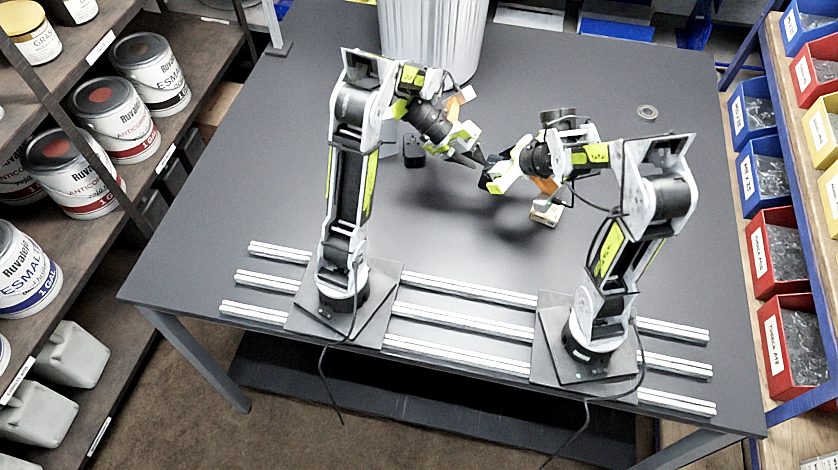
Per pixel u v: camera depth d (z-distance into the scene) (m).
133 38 1.623
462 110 1.348
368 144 0.787
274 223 1.143
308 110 1.337
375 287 1.015
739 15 2.042
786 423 1.114
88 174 1.386
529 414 1.535
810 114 1.183
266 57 1.447
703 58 1.479
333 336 0.974
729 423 0.928
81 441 1.557
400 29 1.236
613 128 1.322
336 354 1.623
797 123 1.210
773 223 1.349
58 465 1.521
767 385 1.157
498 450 1.695
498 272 1.086
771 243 1.313
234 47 1.912
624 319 0.875
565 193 1.205
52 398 1.481
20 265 1.231
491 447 1.700
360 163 0.848
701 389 0.960
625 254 0.809
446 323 1.013
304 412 1.749
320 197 1.185
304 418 1.738
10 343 1.281
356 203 0.889
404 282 1.061
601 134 1.310
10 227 1.235
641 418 1.760
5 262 1.193
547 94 1.387
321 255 0.909
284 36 1.499
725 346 1.007
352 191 0.880
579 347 0.905
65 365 1.497
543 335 0.983
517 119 1.334
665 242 1.136
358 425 1.729
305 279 1.039
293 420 1.734
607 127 1.324
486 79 1.415
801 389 1.075
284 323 0.997
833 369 0.929
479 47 1.347
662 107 1.367
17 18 1.178
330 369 1.597
